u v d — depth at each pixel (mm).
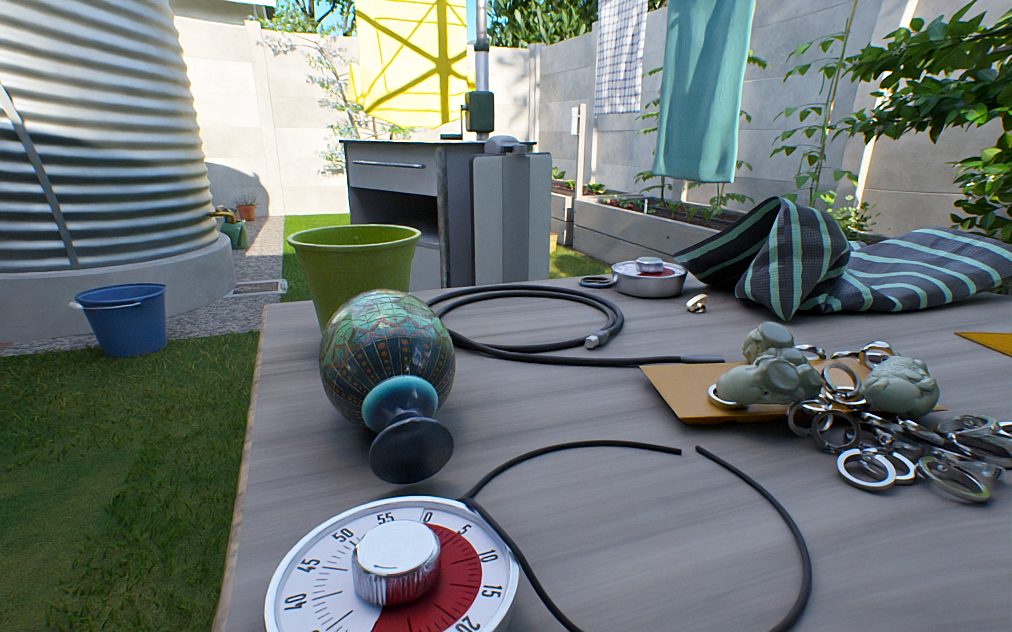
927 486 271
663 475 274
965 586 217
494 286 591
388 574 168
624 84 2604
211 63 5708
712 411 317
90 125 2535
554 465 281
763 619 194
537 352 426
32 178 2456
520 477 271
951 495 266
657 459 287
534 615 194
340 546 196
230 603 200
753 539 232
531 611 196
